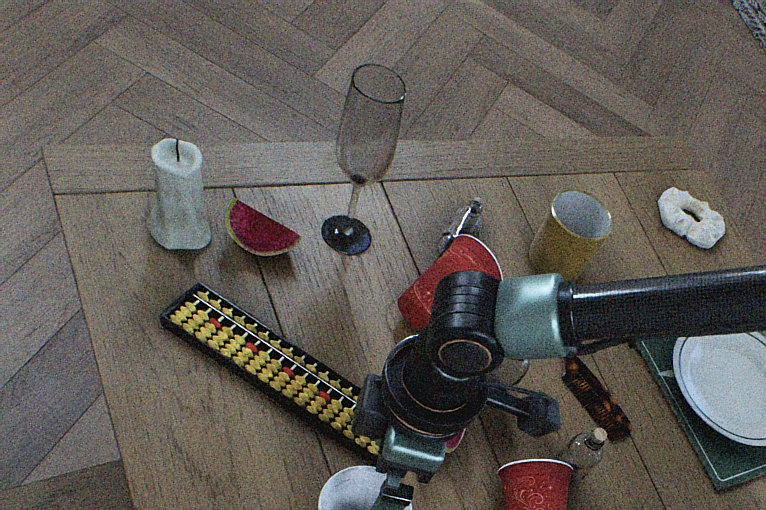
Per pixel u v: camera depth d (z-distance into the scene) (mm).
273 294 862
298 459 789
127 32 1913
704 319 421
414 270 946
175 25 1977
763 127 2731
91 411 1486
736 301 412
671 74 2671
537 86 2386
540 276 438
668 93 2616
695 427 990
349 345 868
